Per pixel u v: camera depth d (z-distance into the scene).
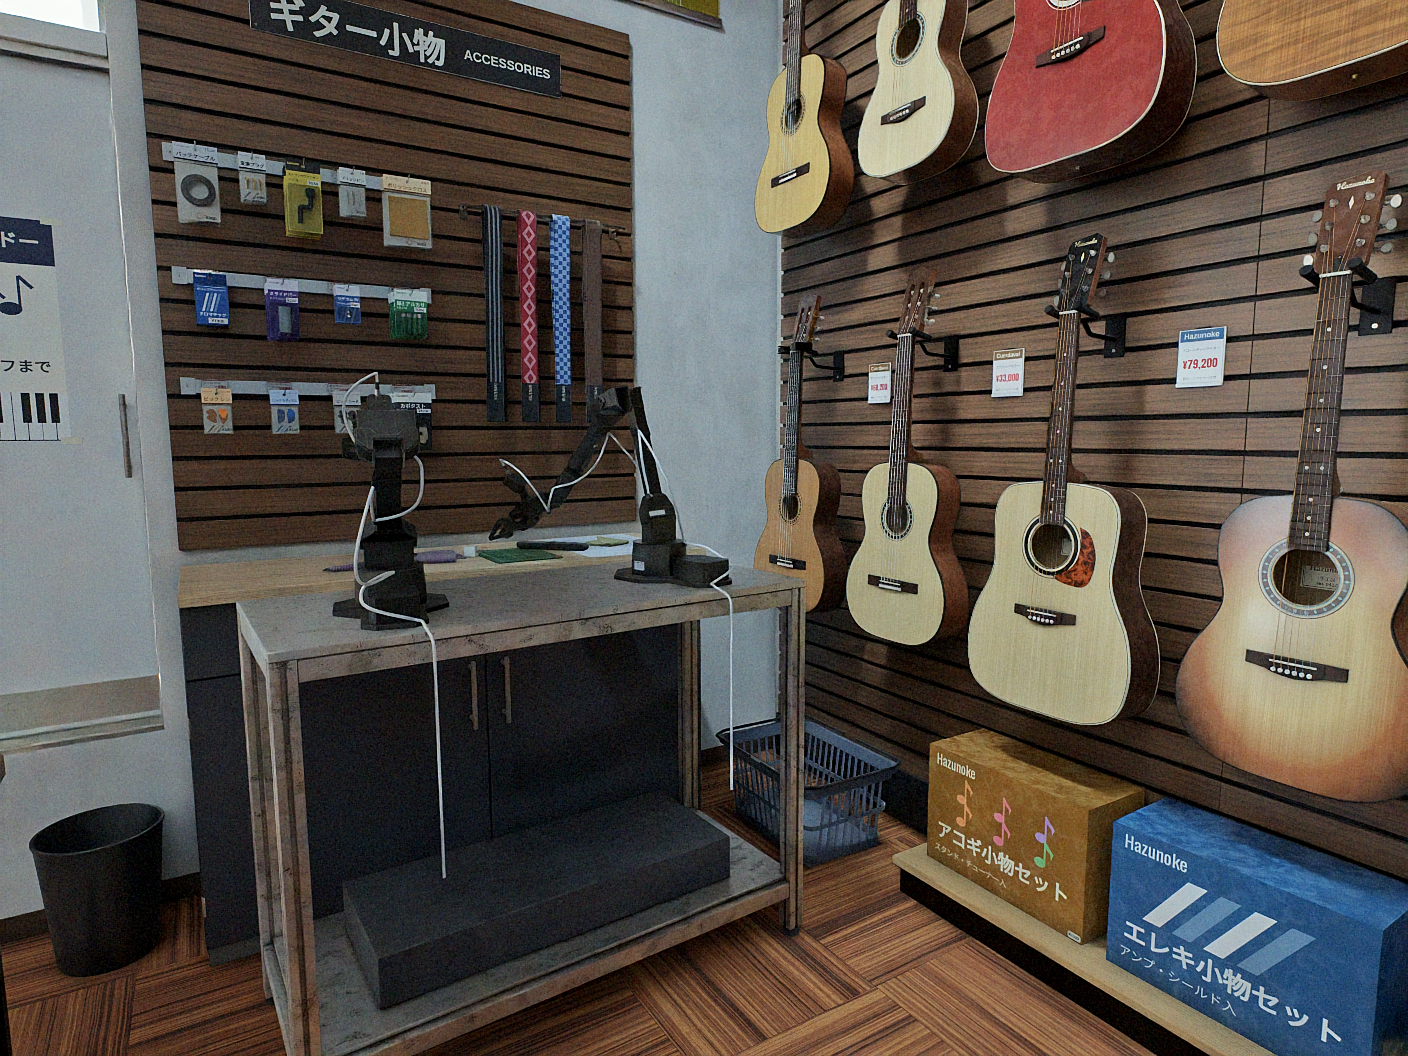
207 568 1.984
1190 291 1.689
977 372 2.158
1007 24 2.014
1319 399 1.351
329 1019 1.449
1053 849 1.772
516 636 1.463
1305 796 1.569
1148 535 1.797
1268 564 1.422
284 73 2.029
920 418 2.337
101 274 1.933
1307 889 1.396
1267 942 1.421
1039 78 1.716
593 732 2.209
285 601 1.625
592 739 2.210
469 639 1.414
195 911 2.041
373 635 1.343
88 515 1.964
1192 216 1.676
